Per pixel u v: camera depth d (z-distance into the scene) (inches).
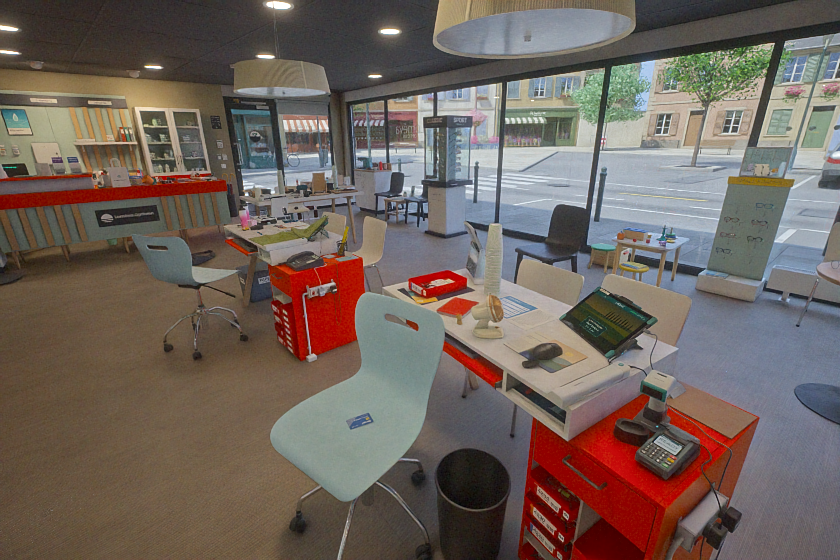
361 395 58.33
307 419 53.09
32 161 234.67
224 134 297.65
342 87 312.21
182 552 55.88
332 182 231.64
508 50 54.58
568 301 78.07
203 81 273.31
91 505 63.33
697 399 47.91
